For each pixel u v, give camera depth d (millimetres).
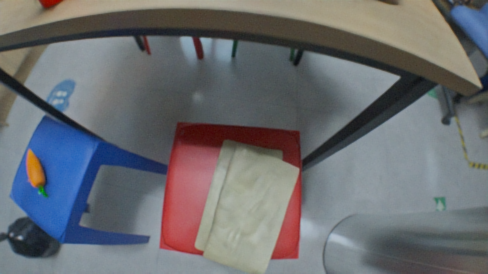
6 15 148
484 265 144
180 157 381
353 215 749
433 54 131
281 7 131
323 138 897
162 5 129
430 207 782
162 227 334
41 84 959
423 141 922
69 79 973
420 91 196
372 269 400
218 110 924
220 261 302
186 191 359
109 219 718
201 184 365
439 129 961
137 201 757
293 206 357
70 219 325
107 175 786
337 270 573
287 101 958
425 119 979
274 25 137
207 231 331
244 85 980
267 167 364
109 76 981
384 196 804
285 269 688
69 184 344
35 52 983
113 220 718
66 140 379
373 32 130
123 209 740
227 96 953
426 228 321
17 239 437
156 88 957
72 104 909
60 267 601
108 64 1014
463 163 882
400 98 222
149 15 135
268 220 332
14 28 132
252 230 325
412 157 882
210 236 314
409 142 914
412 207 784
